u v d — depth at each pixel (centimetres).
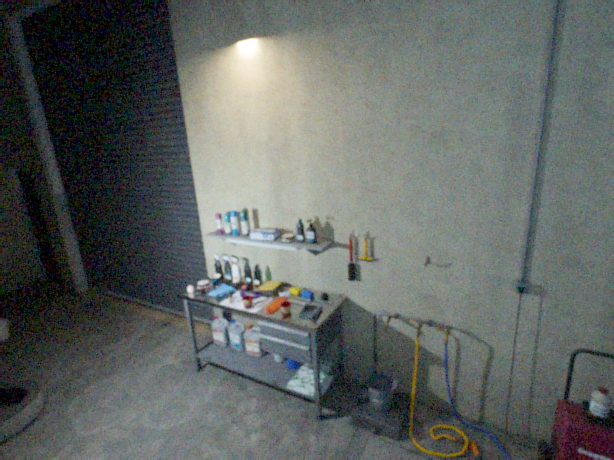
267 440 252.4
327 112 251.3
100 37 379.4
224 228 336.6
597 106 177.4
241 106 287.7
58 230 511.2
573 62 177.4
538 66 184.8
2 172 542.2
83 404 299.0
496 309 229.6
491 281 226.4
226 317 363.6
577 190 190.9
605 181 183.9
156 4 325.1
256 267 312.3
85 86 416.1
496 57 192.8
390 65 221.4
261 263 324.7
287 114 268.2
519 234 210.9
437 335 255.7
